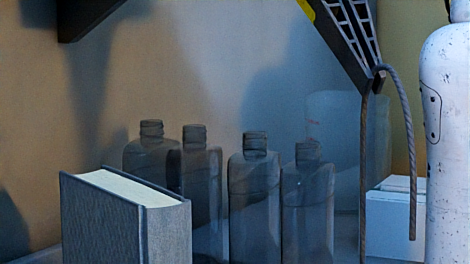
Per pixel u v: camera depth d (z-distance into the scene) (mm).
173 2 1640
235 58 1765
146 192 1039
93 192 1048
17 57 1421
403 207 1557
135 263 1005
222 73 1744
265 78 1831
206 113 1725
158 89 1634
